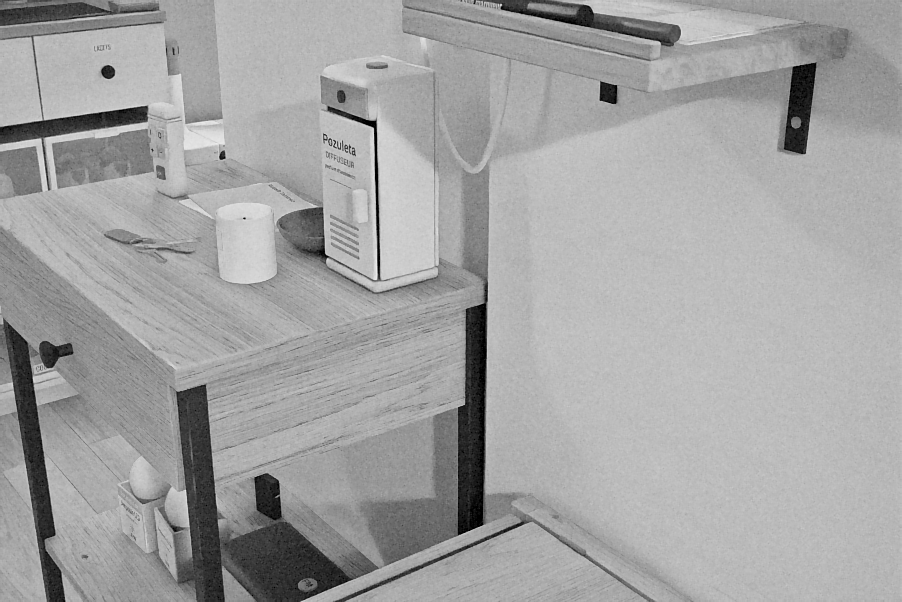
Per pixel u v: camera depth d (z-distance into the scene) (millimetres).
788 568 893
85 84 2597
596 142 956
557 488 1106
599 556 1032
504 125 1047
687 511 969
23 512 2382
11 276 1318
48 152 2611
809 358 831
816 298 815
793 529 880
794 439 859
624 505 1032
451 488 1317
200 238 1253
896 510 801
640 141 916
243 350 997
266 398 1042
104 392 1141
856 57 747
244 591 1255
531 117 1015
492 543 1051
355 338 1063
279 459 1072
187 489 1033
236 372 998
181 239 1244
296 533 1338
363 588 1007
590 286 1003
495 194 1080
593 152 962
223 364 988
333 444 1104
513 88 1025
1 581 2169
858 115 755
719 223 870
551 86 985
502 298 1108
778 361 855
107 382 1126
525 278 1073
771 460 882
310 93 1369
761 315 858
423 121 1078
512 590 988
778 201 822
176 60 2965
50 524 1519
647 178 919
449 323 1144
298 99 1395
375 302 1091
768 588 915
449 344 1152
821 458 843
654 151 907
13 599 2120
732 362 891
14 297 1328
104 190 1410
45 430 2695
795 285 827
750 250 852
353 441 1117
